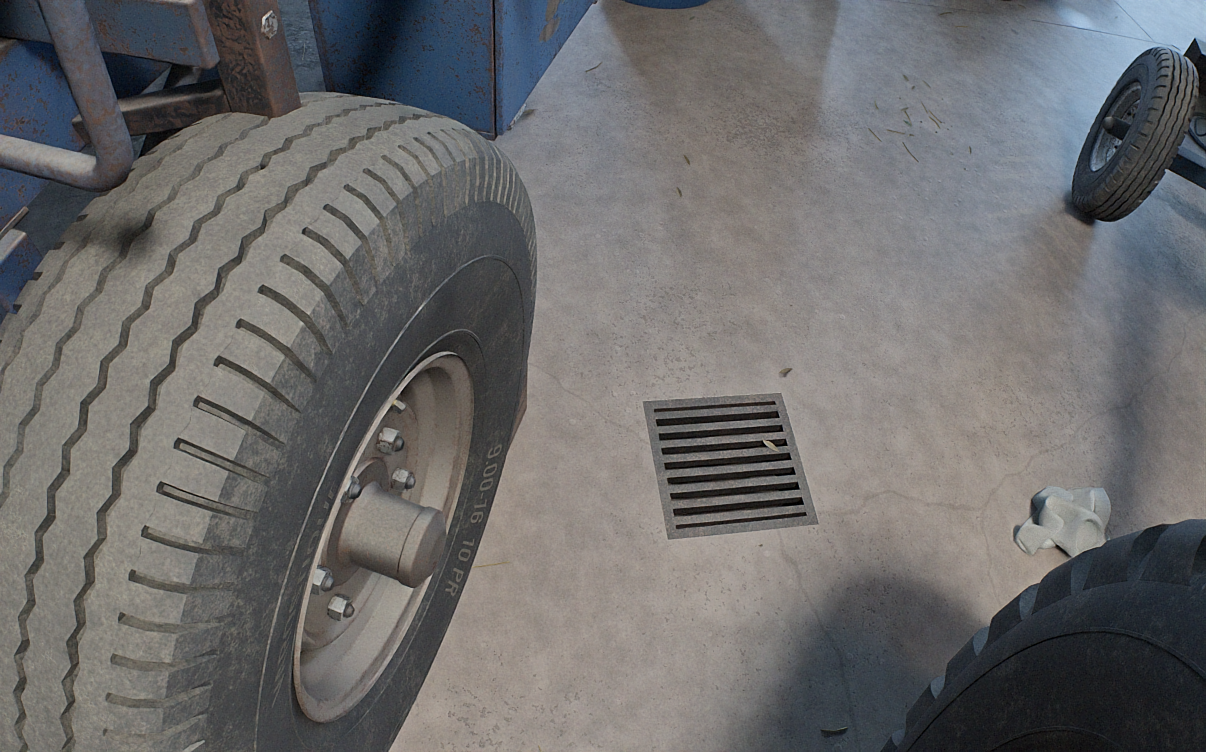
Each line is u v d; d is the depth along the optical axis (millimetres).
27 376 407
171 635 402
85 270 433
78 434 400
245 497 434
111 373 405
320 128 543
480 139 692
